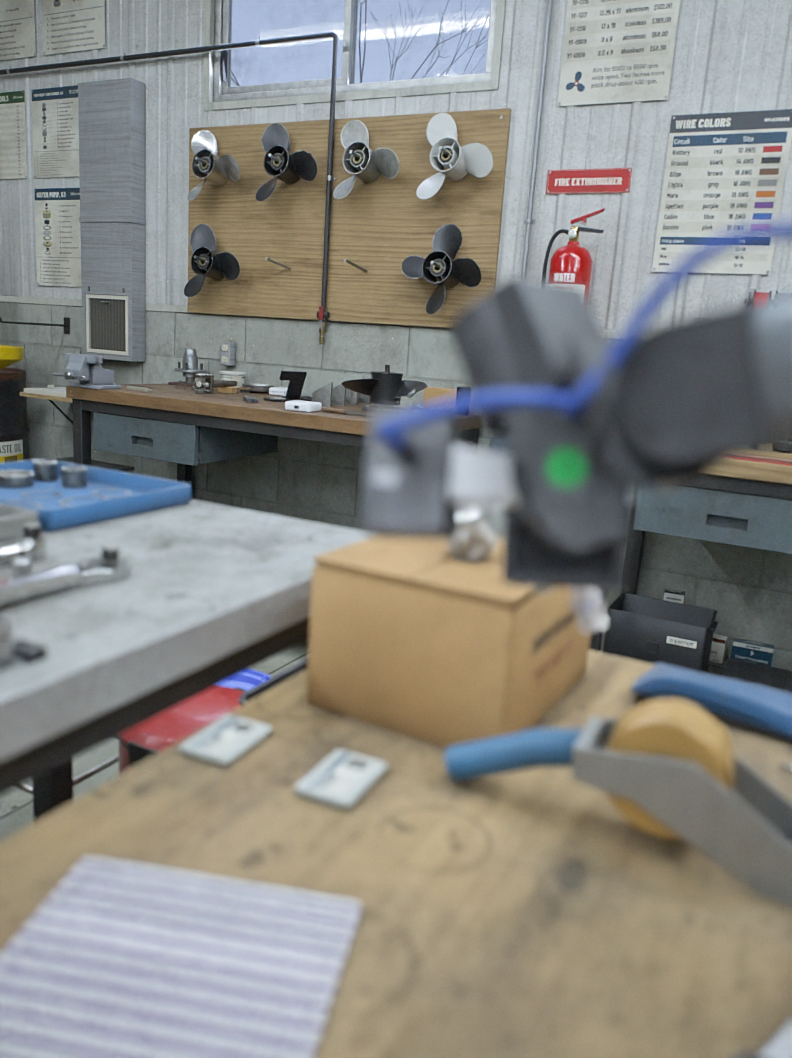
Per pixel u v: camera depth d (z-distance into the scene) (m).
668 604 2.874
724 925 0.554
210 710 1.626
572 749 0.648
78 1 3.837
